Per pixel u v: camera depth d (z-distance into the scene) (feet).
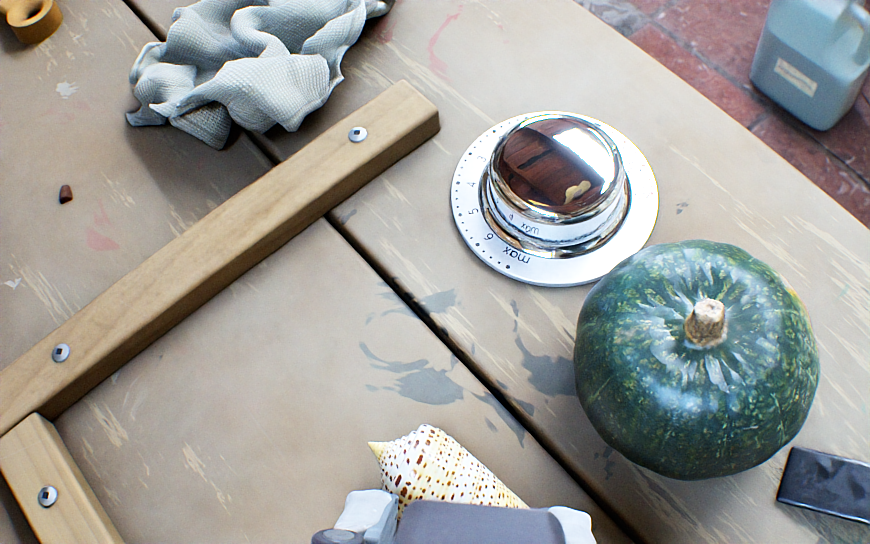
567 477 0.829
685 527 0.791
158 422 0.892
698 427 0.695
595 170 0.913
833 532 0.771
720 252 0.762
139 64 1.065
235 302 0.956
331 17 1.075
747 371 0.696
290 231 0.974
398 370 0.899
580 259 0.933
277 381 0.905
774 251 0.928
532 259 0.938
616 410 0.731
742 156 0.994
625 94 1.054
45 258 1.010
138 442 0.882
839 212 0.945
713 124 1.021
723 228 0.948
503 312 0.922
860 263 0.911
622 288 0.762
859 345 0.863
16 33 1.196
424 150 1.036
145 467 0.868
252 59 0.967
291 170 0.981
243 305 0.953
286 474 0.854
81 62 1.175
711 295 0.738
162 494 0.852
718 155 0.998
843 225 0.937
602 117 1.039
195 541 0.825
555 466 0.835
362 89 1.093
